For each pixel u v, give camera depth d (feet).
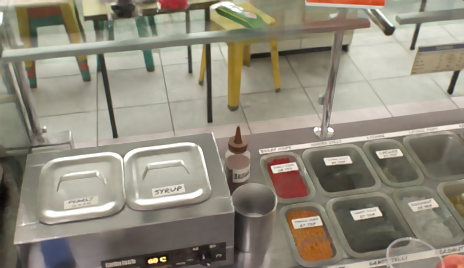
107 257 3.187
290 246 3.634
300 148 4.459
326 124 4.518
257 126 9.179
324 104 4.410
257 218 3.376
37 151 3.867
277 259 3.560
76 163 3.473
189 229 3.170
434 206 3.895
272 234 3.601
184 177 3.368
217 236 3.262
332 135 4.582
